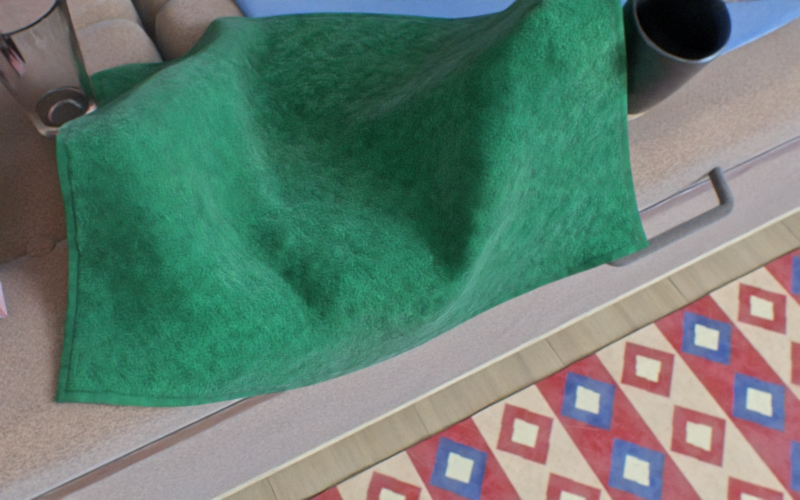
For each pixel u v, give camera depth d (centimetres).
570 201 61.0
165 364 53.9
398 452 91.6
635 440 91.2
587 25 53.9
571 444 91.1
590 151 59.6
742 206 89.4
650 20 61.0
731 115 65.2
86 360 53.7
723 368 95.5
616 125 59.4
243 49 66.5
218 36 65.3
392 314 57.9
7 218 60.8
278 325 56.1
